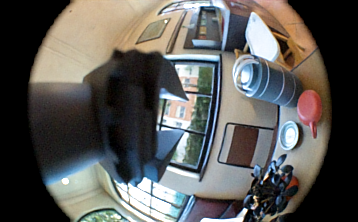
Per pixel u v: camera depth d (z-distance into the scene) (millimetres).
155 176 53
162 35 1147
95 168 1182
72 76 655
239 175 610
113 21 918
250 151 466
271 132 568
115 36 1222
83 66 821
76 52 548
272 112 590
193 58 1007
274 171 89
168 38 1092
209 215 504
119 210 794
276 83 116
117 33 1224
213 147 746
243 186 559
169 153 71
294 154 73
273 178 69
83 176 764
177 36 1047
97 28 687
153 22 1320
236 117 721
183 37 1016
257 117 650
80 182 605
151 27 1299
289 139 114
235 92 750
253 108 675
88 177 891
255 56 143
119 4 677
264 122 615
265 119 615
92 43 790
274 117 574
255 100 675
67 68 494
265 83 132
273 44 163
